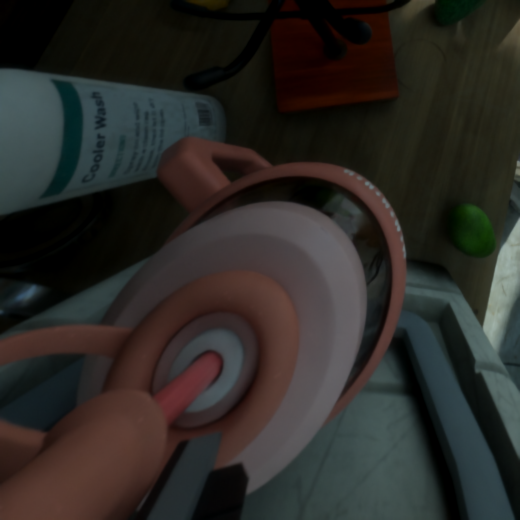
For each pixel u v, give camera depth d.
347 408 0.170
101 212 0.278
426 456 0.156
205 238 0.087
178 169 0.127
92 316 0.167
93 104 0.186
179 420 0.068
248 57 0.157
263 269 0.086
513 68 0.447
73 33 0.316
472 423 0.165
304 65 0.330
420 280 0.314
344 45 0.343
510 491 0.143
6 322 0.273
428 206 0.386
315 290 0.087
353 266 0.098
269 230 0.091
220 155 0.162
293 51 0.329
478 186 0.408
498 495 0.134
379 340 0.119
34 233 0.286
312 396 0.080
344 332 0.087
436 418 0.167
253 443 0.074
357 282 0.096
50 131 0.161
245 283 0.077
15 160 0.147
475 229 0.339
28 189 0.154
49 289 0.241
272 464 0.075
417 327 0.233
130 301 0.078
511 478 0.145
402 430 0.166
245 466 0.073
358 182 0.140
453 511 0.135
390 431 0.164
